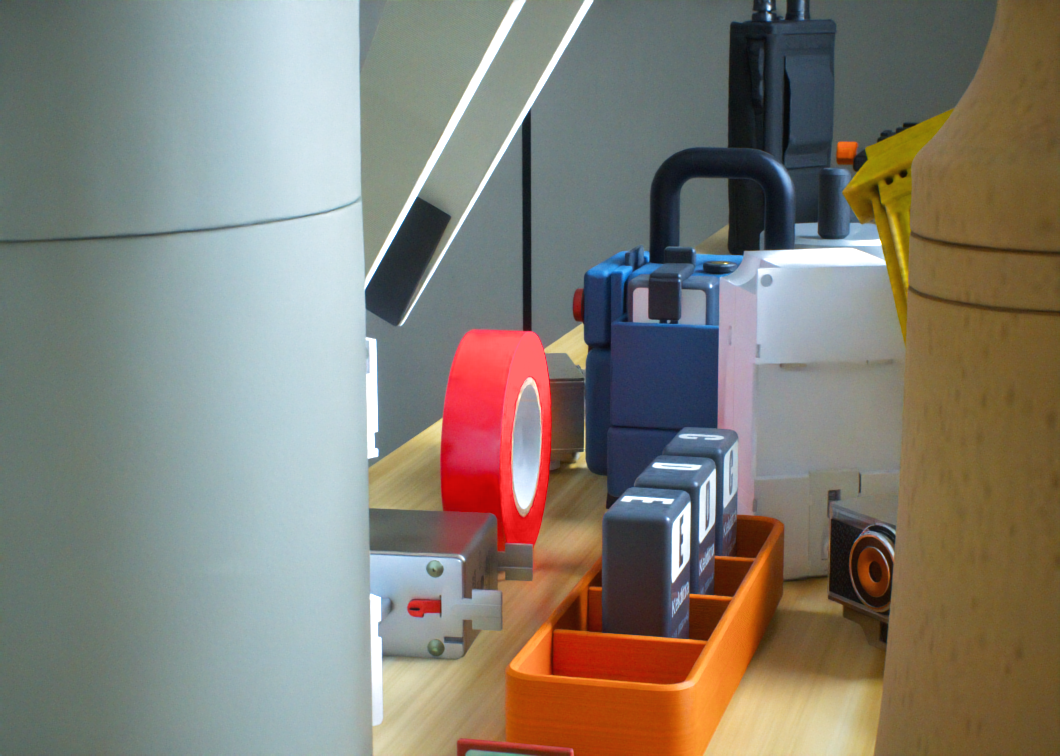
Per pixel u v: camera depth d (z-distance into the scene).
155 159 0.237
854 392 0.645
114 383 0.239
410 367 2.742
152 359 0.241
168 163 0.238
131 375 0.240
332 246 0.263
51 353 0.235
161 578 0.246
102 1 0.230
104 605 0.243
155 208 0.238
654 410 0.708
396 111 0.434
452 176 0.505
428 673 0.564
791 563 0.648
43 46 0.229
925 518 0.337
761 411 0.640
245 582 0.254
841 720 0.527
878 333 0.639
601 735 0.480
